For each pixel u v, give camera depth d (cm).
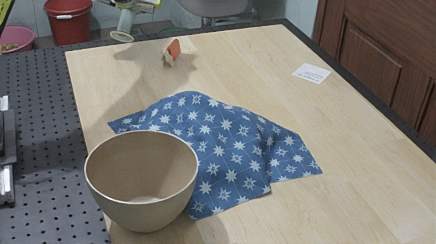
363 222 83.2
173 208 72.1
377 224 82.9
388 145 101.9
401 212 85.4
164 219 73.2
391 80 134.7
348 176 93.2
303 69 127.7
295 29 149.4
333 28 156.9
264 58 131.9
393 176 93.6
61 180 88.8
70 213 82.1
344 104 114.5
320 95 117.4
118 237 78.2
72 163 92.9
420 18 118.7
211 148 88.6
